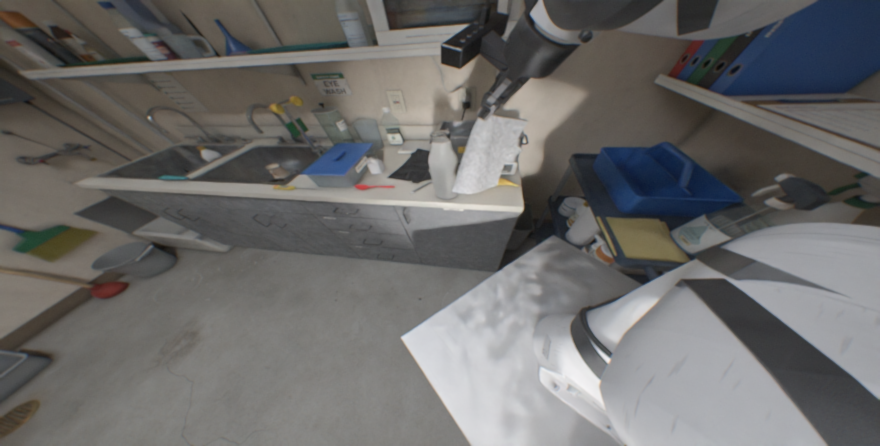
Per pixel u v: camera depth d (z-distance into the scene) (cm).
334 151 89.1
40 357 114.5
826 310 10.0
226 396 100.1
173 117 125.3
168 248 175.5
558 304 43.9
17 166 118.2
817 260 12.3
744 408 8.2
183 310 133.8
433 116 101.9
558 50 22.4
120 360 114.6
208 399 99.7
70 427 95.3
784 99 48.5
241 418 94.0
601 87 81.9
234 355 112.9
